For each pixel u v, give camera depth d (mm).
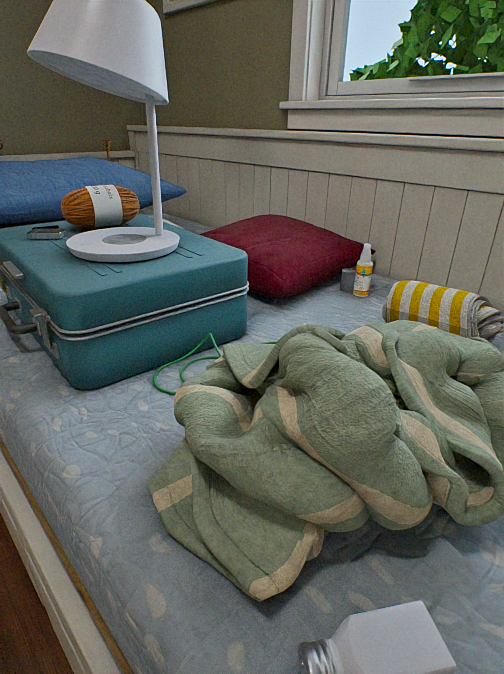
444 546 400
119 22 537
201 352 729
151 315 638
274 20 1238
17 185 1002
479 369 469
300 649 291
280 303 928
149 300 624
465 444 395
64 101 1660
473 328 679
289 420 385
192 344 707
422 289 735
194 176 1622
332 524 355
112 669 458
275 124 1351
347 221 1172
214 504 394
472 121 927
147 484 436
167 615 344
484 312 687
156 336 655
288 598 355
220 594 357
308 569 378
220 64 1450
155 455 505
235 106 1457
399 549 397
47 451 514
